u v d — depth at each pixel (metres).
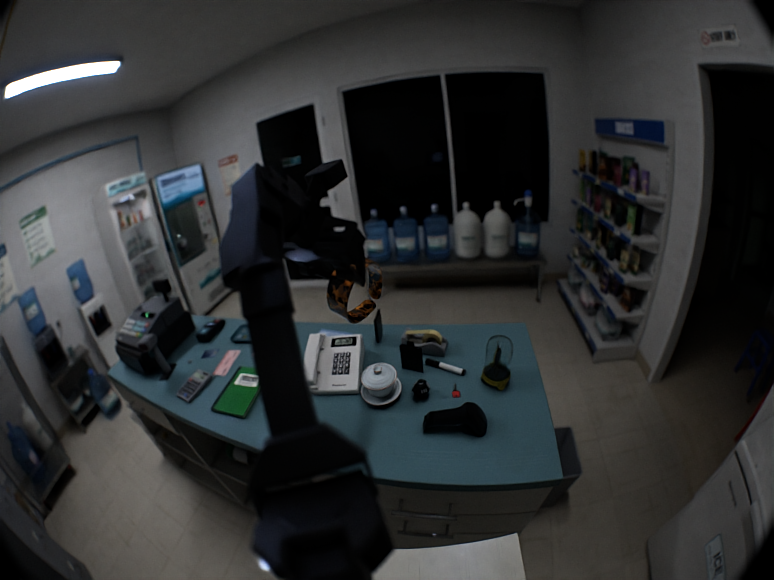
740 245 1.593
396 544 0.827
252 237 0.244
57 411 1.371
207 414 0.777
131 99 2.033
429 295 3.082
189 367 1.003
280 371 0.217
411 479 0.559
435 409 0.728
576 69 1.906
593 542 0.746
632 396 1.378
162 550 0.852
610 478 0.996
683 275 1.072
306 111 2.746
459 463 0.573
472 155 2.636
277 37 2.263
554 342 2.080
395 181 2.935
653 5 0.619
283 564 0.115
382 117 2.672
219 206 3.498
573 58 1.864
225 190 3.367
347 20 2.218
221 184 3.345
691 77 0.612
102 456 1.335
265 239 0.257
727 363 1.059
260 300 0.231
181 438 1.207
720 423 0.758
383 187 2.991
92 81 1.155
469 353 0.897
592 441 1.245
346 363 0.877
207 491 1.300
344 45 2.351
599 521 0.825
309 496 0.180
